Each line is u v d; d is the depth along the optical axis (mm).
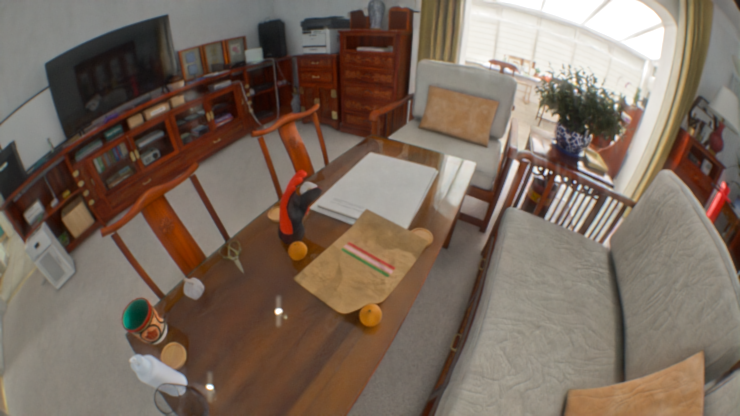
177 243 674
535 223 991
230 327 524
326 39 2112
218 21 2033
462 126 1540
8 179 553
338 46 2253
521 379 521
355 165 1074
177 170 2011
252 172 2089
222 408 379
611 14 1994
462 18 1747
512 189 1079
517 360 563
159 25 1369
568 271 770
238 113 2457
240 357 471
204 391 400
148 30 1307
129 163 1805
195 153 2131
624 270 643
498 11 4040
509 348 593
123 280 1172
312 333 529
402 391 869
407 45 1985
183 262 693
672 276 373
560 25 3447
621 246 712
